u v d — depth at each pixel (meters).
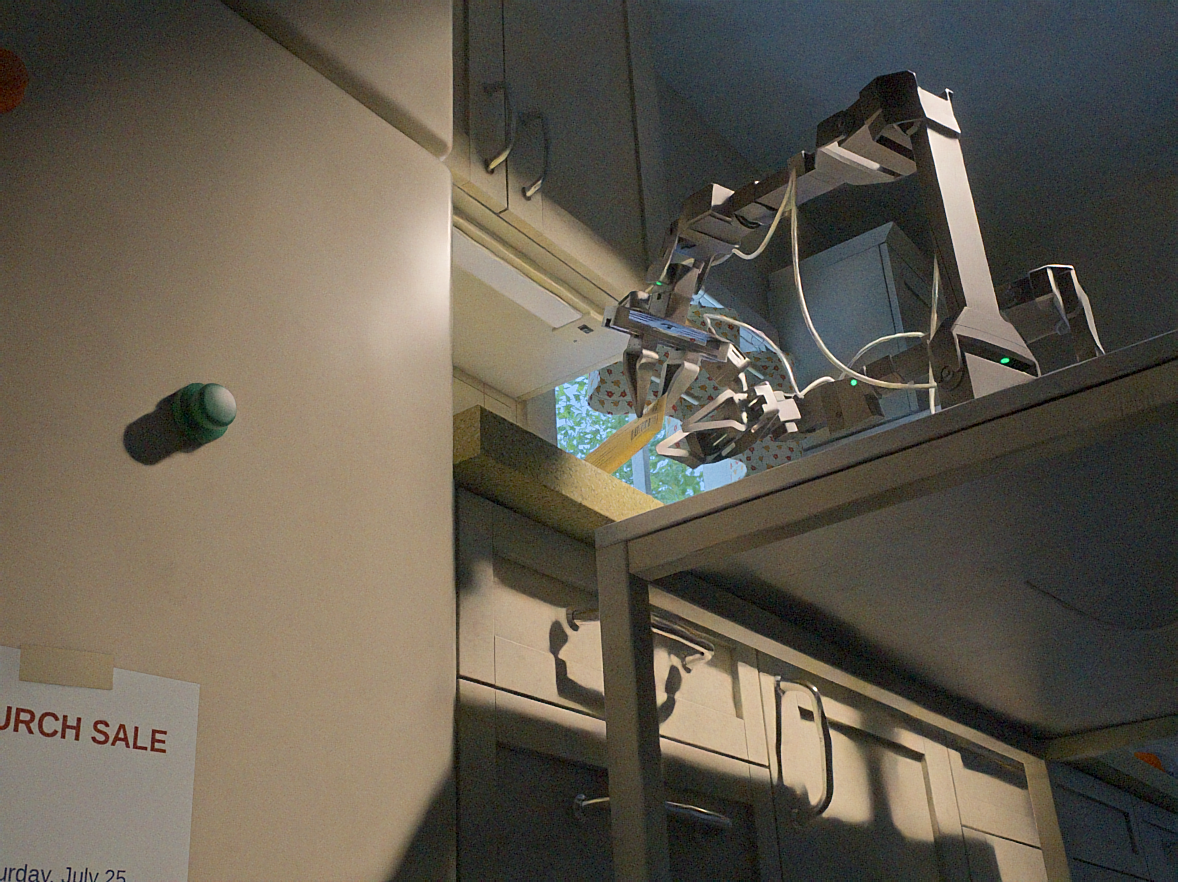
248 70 0.786
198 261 0.700
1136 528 0.919
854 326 2.899
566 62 1.886
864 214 3.519
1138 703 1.379
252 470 0.683
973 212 1.097
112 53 0.697
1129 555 0.968
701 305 2.630
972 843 1.490
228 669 0.628
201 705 0.608
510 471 0.905
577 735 0.932
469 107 1.602
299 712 0.656
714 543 0.839
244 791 0.613
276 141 0.787
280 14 0.832
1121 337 3.360
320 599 0.693
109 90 0.687
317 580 0.696
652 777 0.818
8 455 0.567
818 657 1.082
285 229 0.767
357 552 0.729
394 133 0.894
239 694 0.629
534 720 0.897
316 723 0.663
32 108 0.640
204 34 0.764
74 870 0.529
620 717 0.834
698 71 2.985
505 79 1.702
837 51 2.952
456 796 0.812
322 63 0.861
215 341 0.691
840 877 1.212
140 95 0.704
